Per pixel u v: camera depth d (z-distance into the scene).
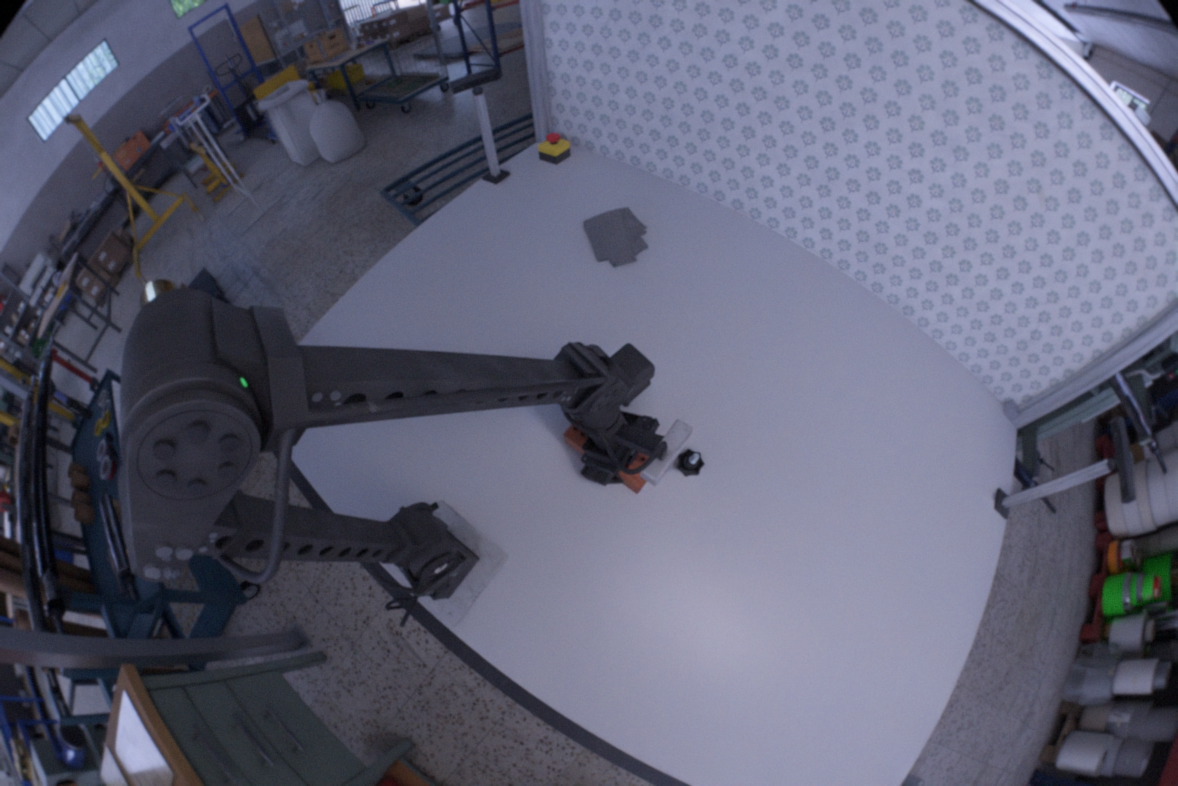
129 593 0.637
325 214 2.071
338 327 0.788
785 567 0.594
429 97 2.725
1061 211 0.298
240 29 1.953
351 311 0.804
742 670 0.532
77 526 1.197
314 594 1.231
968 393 0.712
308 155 2.331
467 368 0.269
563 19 0.641
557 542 0.619
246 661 1.086
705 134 0.766
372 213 2.022
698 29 0.532
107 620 0.430
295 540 0.227
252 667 0.763
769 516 0.627
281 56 2.327
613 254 0.816
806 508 0.630
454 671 1.152
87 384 1.695
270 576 0.149
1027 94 0.207
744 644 0.549
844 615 0.554
